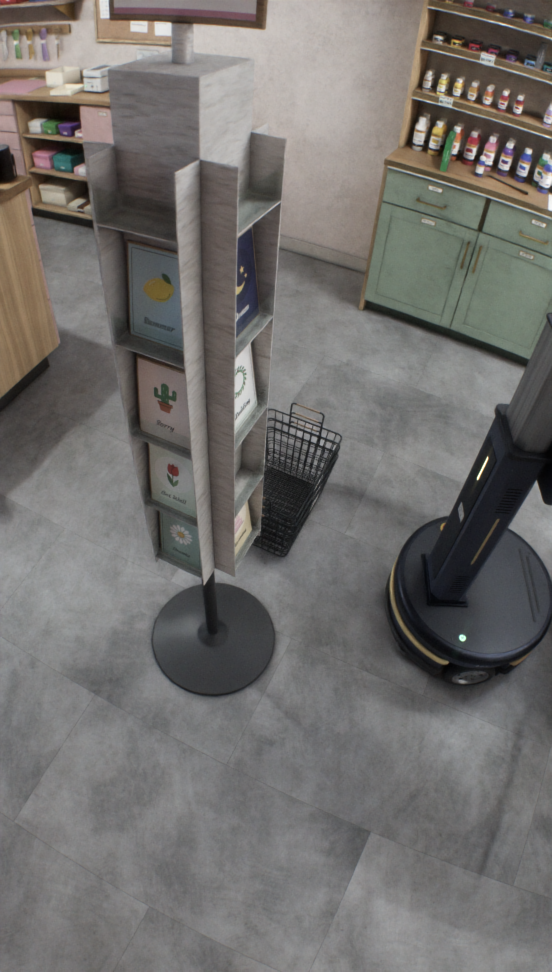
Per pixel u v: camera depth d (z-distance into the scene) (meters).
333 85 2.548
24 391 2.499
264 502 2.097
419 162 2.378
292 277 3.208
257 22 0.523
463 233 2.467
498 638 1.646
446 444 2.481
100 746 1.614
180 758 1.618
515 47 2.057
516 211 2.283
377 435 2.479
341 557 2.092
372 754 1.667
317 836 1.508
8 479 2.189
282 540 1.988
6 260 2.037
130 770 1.580
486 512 1.354
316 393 2.612
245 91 0.635
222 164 0.614
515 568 1.801
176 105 0.576
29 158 3.216
